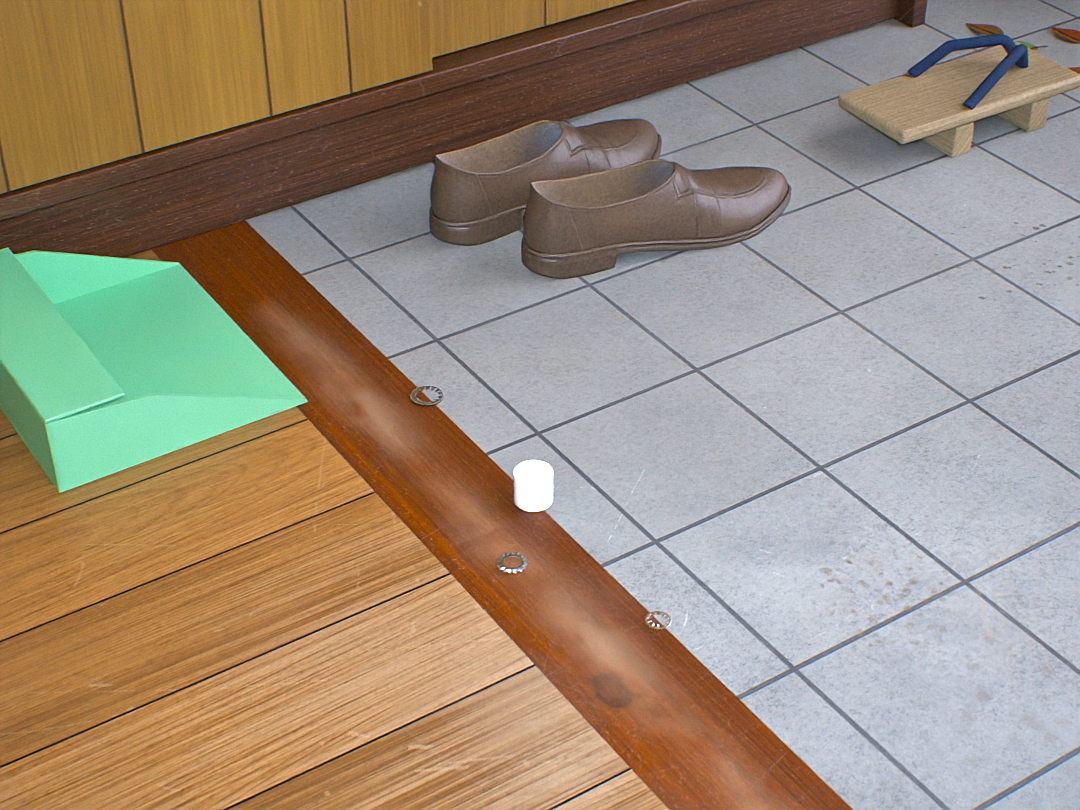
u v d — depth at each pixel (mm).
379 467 1314
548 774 1074
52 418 1256
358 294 1513
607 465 1324
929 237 1583
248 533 1254
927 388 1400
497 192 1560
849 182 1663
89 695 1128
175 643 1166
